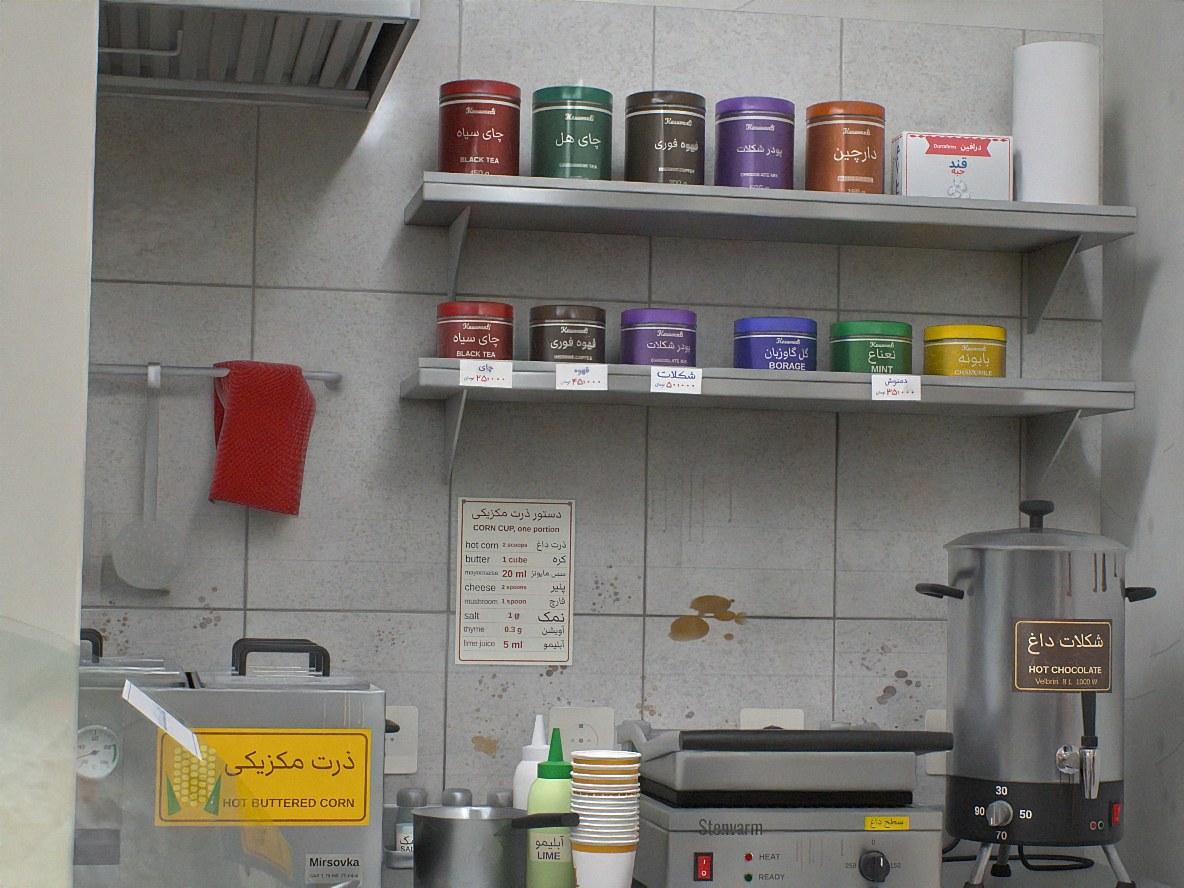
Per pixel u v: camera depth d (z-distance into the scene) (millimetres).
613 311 3002
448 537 2948
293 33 2663
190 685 2493
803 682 3023
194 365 2899
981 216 2880
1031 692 2675
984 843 2706
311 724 2437
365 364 2938
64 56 1346
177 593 2880
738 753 2564
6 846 1318
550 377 2769
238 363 2866
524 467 2969
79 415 1338
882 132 2939
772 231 2953
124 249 2889
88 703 2396
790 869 2525
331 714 2442
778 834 2525
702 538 3007
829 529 3040
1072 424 2947
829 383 2833
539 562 2964
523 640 2955
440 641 2938
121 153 2895
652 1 3037
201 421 2897
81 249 1343
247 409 2847
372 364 2939
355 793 2442
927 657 3056
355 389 2934
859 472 3051
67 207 1342
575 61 3008
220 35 2622
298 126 2937
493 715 2945
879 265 3071
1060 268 2996
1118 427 3063
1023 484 3093
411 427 2944
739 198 2824
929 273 3083
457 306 2820
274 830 2425
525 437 2971
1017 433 3095
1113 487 3074
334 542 2919
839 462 3047
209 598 2887
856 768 2587
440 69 2975
